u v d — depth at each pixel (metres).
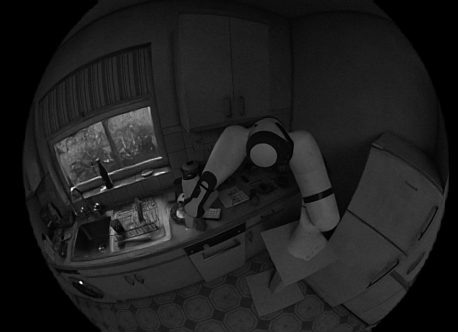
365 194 0.552
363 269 0.546
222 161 0.474
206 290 1.158
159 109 0.956
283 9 0.839
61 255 0.360
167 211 0.984
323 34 0.859
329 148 1.297
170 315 0.850
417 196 0.275
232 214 0.957
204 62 0.695
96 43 0.454
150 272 0.785
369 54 0.603
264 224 1.174
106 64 0.621
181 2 0.610
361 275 0.552
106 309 0.591
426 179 0.225
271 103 1.416
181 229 0.849
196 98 0.768
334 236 0.769
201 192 0.521
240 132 0.437
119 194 1.015
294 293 1.049
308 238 0.558
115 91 0.754
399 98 0.536
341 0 0.368
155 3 0.519
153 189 1.170
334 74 0.981
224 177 0.508
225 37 0.671
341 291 0.696
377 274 0.435
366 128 0.897
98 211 0.843
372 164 0.496
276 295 1.065
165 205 1.039
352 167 1.110
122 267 0.648
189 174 0.679
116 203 1.022
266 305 0.983
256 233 1.177
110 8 0.282
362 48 0.627
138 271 0.727
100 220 0.846
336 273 0.759
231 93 0.854
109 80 0.692
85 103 0.645
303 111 1.447
